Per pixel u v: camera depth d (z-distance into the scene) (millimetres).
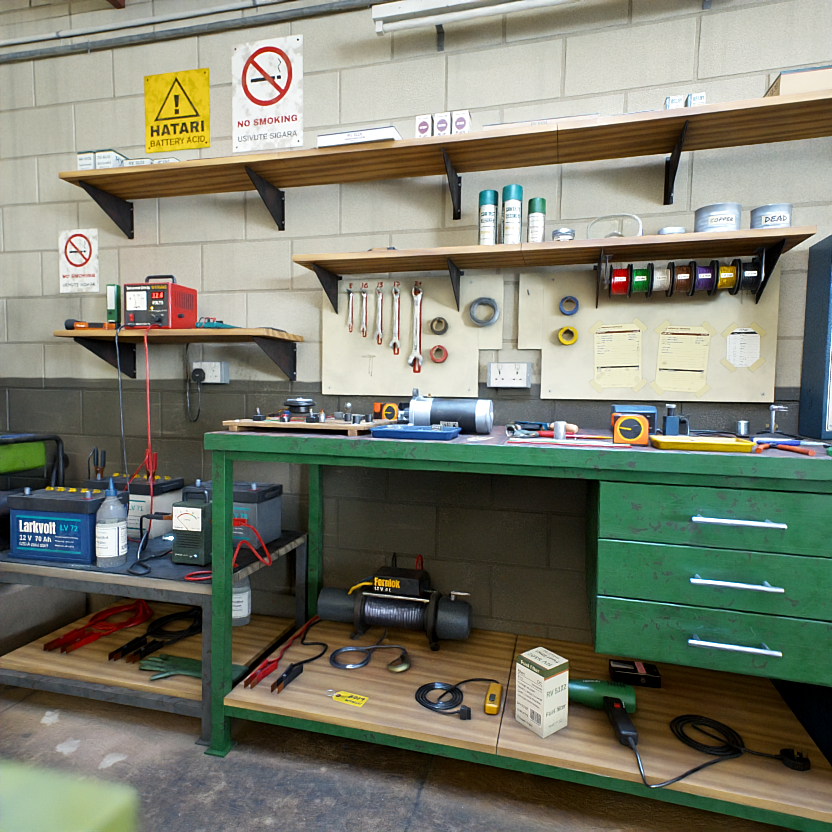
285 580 2228
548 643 1913
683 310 1792
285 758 1552
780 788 1253
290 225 2154
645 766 1307
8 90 2464
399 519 2091
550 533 1952
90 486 2108
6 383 2546
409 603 1908
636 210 1832
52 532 1787
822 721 1500
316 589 2135
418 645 1881
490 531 2003
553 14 1873
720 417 1795
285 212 2156
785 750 1351
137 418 2375
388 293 2044
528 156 1797
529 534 1968
